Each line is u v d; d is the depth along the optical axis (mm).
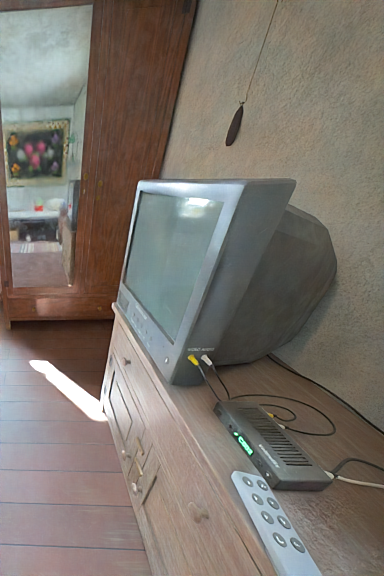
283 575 302
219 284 444
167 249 588
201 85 1061
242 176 850
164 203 605
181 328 529
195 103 1102
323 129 607
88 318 1926
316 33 621
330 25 591
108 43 1138
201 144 1064
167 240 588
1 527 869
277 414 515
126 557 787
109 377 1107
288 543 320
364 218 532
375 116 514
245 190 367
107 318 1919
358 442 456
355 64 545
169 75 1185
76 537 836
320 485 377
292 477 377
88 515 889
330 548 331
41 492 961
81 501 928
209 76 1011
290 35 685
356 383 548
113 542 821
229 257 417
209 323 487
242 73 847
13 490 971
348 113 558
